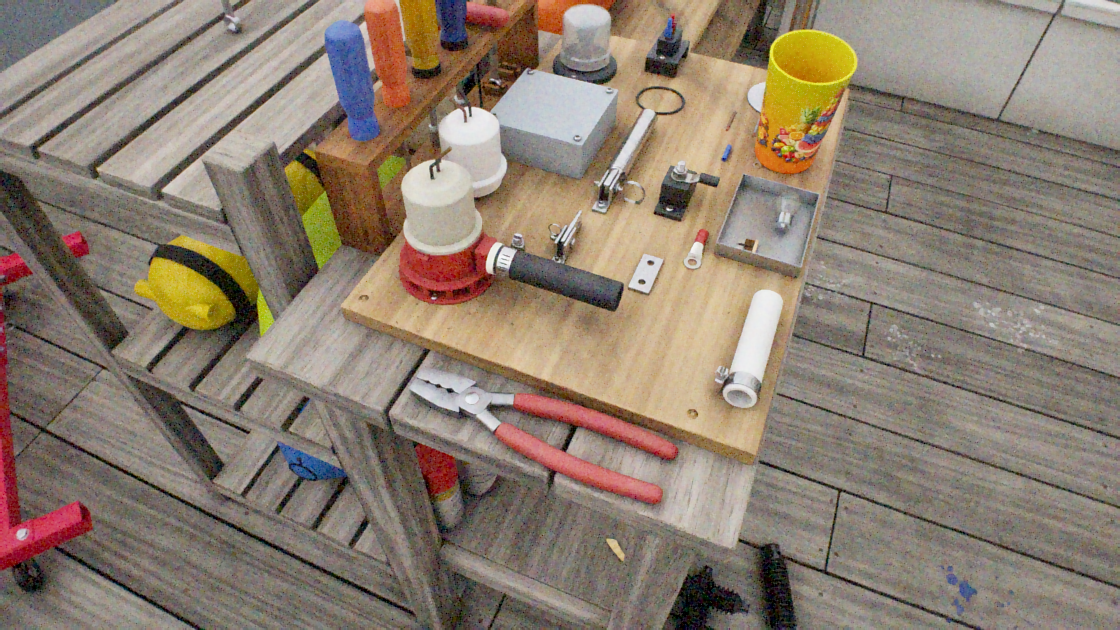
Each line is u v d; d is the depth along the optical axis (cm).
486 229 68.0
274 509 130.9
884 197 206.0
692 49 111.0
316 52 78.0
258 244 61.6
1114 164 218.7
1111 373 164.9
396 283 63.4
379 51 60.0
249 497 132.3
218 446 150.6
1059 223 199.7
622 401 55.4
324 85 73.2
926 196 206.6
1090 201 206.6
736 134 78.4
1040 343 170.8
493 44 74.2
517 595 102.9
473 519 107.0
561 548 104.2
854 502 143.4
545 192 71.6
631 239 67.3
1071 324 174.9
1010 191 208.9
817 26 235.5
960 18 215.3
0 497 127.7
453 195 55.5
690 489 52.5
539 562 102.8
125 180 63.3
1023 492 144.7
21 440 150.6
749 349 55.6
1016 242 194.2
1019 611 128.7
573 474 52.1
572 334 59.7
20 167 70.3
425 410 56.8
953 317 176.1
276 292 66.7
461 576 133.2
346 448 75.1
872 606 129.7
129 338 104.0
